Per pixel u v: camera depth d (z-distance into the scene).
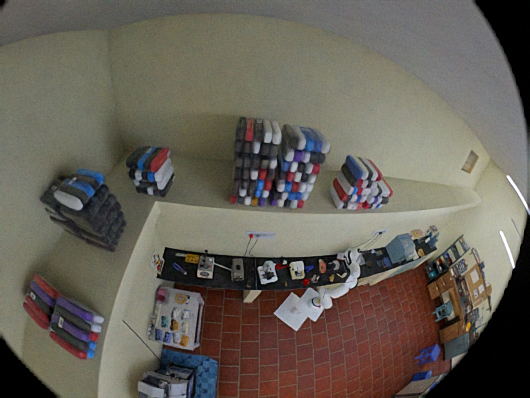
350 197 0.756
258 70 0.757
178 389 0.539
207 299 2.065
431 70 0.354
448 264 1.430
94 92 0.645
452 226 1.737
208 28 0.627
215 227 1.561
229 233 1.618
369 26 0.337
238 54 0.711
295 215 0.785
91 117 0.670
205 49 0.694
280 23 0.602
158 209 0.783
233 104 0.873
